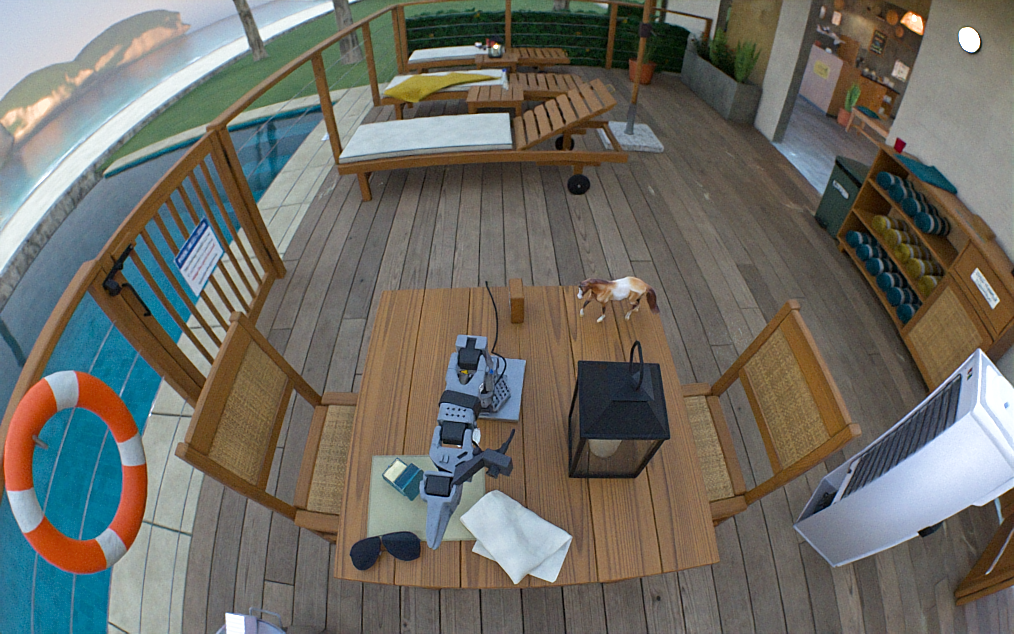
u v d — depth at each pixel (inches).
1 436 15.21
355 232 97.26
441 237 95.52
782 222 106.54
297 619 43.97
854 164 91.20
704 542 27.43
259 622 31.26
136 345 41.11
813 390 33.04
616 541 27.85
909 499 32.67
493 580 25.98
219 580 45.27
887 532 36.77
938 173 66.20
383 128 104.81
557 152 98.76
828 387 31.17
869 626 39.68
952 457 26.24
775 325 39.17
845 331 80.05
